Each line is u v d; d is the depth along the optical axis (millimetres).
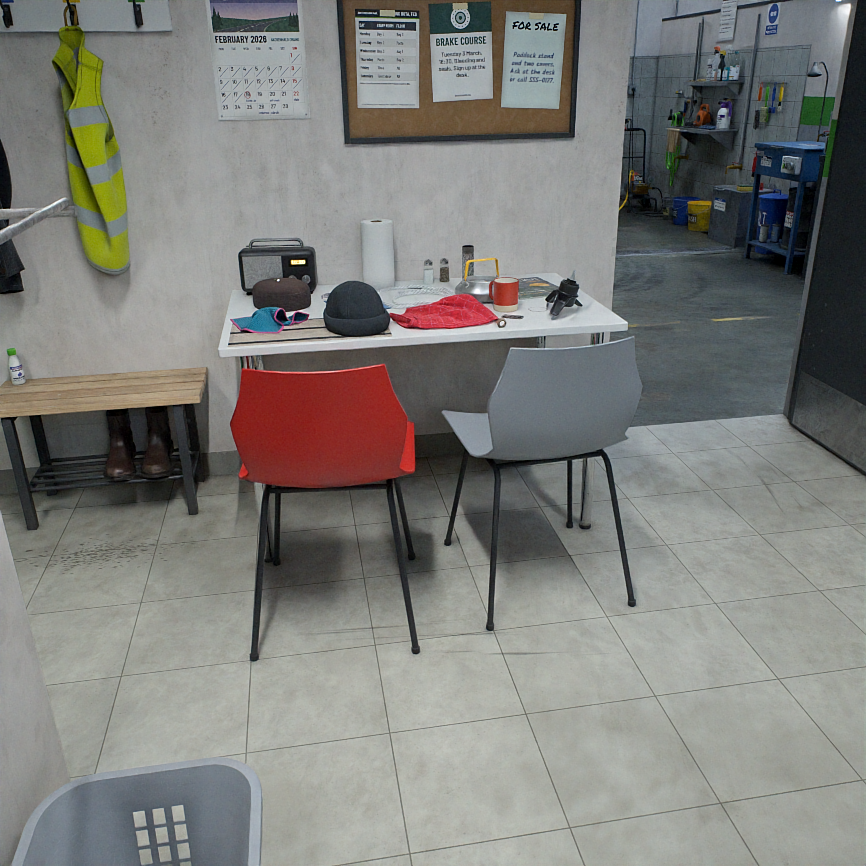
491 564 2233
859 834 1633
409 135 2808
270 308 2462
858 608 2324
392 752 1852
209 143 2714
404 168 2853
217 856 1520
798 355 3494
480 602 2378
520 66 2782
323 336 2345
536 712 1962
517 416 2066
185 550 2670
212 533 2768
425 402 3212
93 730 1929
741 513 2839
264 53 2633
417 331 2382
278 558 2567
